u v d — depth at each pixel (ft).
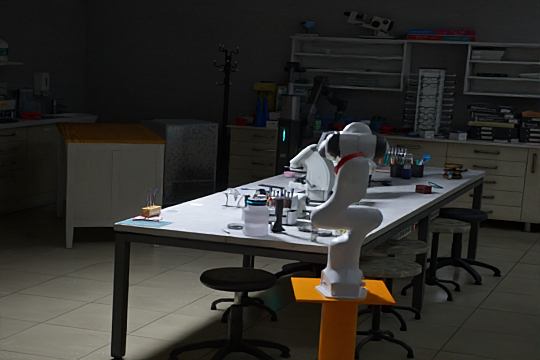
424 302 19.807
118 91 33.125
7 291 19.519
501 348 17.086
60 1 31.674
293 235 14.901
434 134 28.616
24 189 27.734
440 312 19.135
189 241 14.943
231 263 22.476
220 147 32.246
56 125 26.492
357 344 16.945
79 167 23.100
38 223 26.240
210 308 18.782
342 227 12.671
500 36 28.804
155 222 15.467
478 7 28.876
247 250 14.652
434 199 18.804
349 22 29.706
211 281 15.090
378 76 30.130
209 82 31.999
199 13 31.724
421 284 18.897
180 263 22.301
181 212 16.447
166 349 16.307
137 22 32.484
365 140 12.462
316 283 13.242
